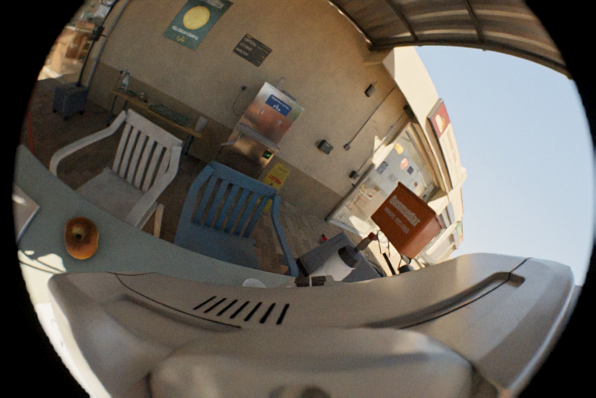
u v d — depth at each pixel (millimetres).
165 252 314
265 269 1479
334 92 2206
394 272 1291
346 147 2705
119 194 536
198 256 379
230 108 1945
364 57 1975
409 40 1269
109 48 687
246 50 1579
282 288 67
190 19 1067
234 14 1235
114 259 194
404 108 2586
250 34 1468
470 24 467
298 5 1351
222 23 1264
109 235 213
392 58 1672
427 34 986
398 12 930
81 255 121
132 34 787
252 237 1722
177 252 340
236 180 854
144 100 1309
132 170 617
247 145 1874
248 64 1697
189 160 1958
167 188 1349
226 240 900
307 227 2743
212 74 1621
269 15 1367
